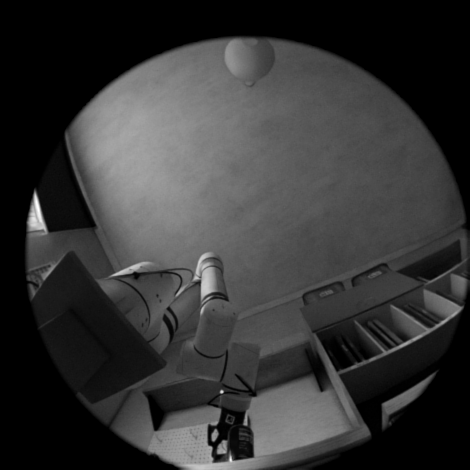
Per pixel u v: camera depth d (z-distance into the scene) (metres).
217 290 0.655
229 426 0.520
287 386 1.143
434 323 0.817
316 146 1.880
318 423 0.849
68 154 1.768
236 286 2.192
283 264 2.137
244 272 2.157
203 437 0.964
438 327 0.748
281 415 0.971
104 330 0.277
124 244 2.094
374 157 1.892
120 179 1.947
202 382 1.189
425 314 0.902
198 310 2.255
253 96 1.780
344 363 1.027
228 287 2.195
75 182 1.823
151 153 1.895
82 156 1.885
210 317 0.501
